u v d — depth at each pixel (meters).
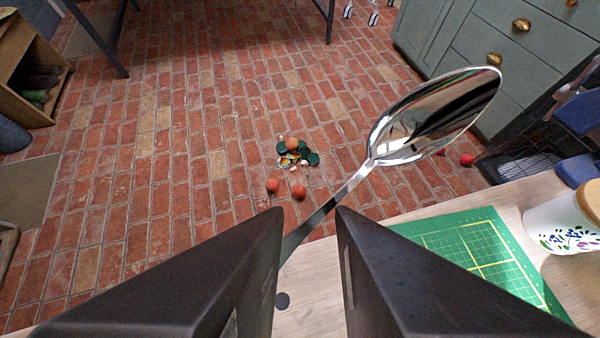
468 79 0.076
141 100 1.704
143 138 1.504
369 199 1.266
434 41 1.566
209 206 1.248
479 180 1.328
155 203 1.258
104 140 1.498
